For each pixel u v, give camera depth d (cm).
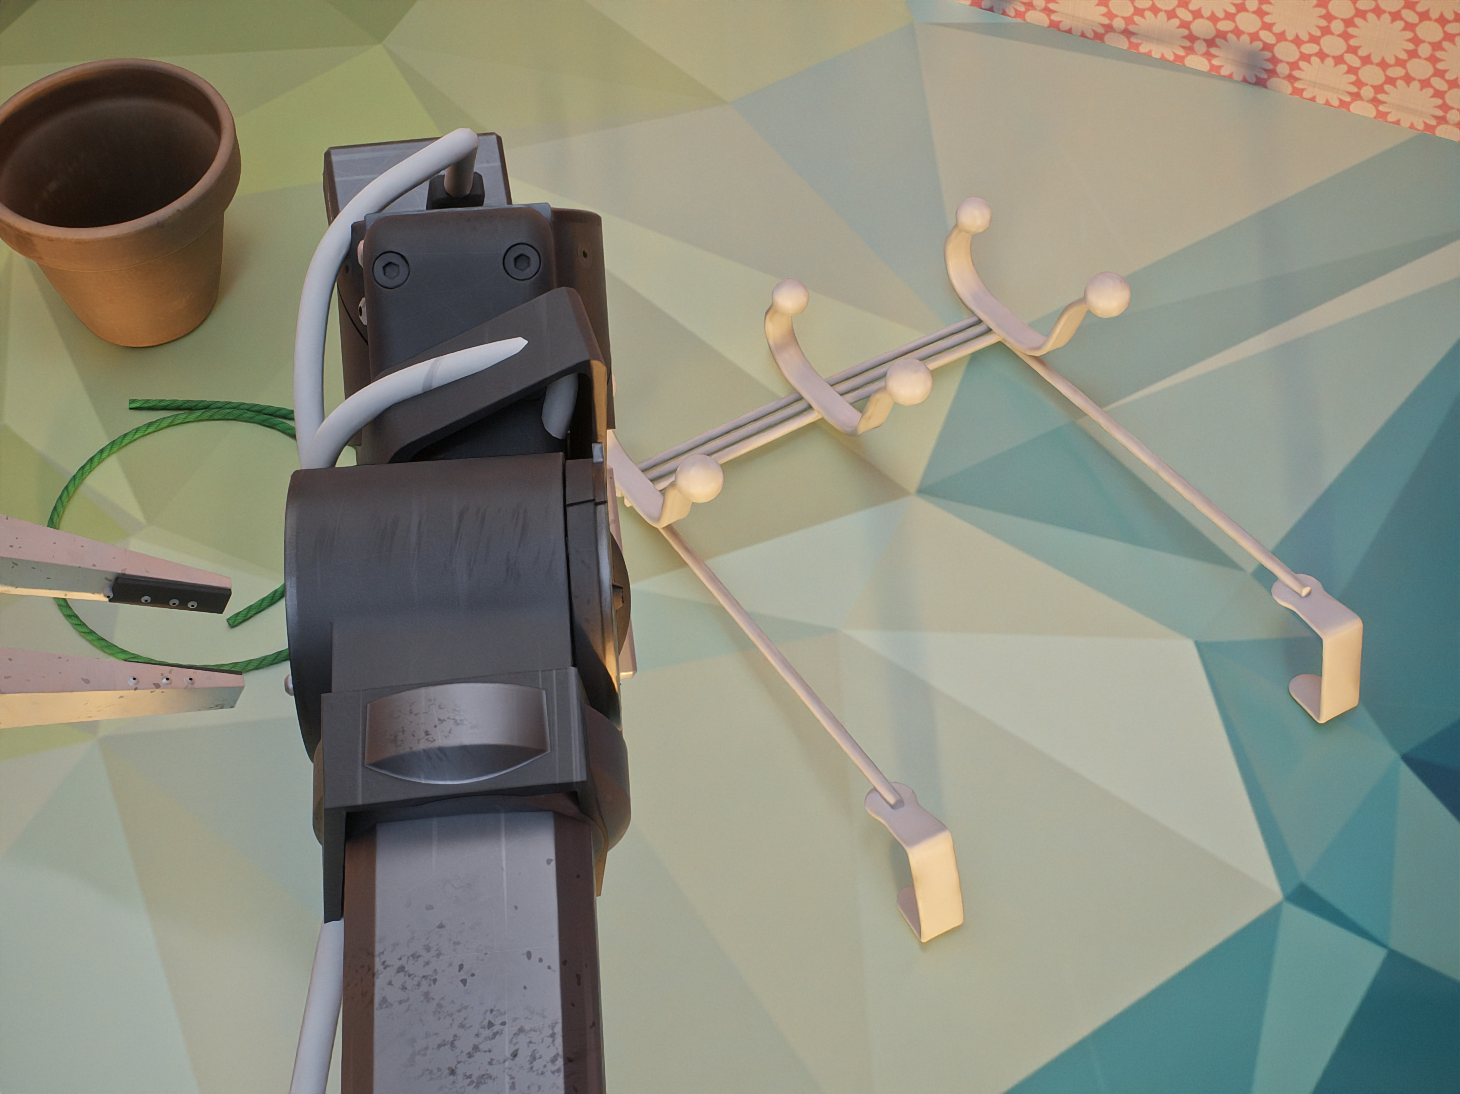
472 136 53.2
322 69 124.8
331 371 111.9
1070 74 123.7
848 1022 91.1
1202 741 98.6
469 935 40.3
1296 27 119.3
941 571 104.2
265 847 96.2
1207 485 106.9
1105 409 109.7
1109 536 105.2
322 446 48.5
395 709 41.6
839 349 112.2
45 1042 91.1
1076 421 109.3
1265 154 119.8
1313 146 120.1
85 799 97.7
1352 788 97.1
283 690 100.9
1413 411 109.4
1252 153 119.9
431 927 40.4
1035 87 123.1
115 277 107.0
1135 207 117.7
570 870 41.3
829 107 122.4
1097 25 124.5
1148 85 123.1
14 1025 91.6
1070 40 125.3
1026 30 125.8
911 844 90.0
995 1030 90.8
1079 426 109.1
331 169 57.3
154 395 111.1
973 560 104.5
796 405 108.6
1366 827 96.0
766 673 101.0
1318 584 97.5
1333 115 121.5
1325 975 92.0
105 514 106.9
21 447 109.3
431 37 126.2
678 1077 89.9
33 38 126.7
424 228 48.9
